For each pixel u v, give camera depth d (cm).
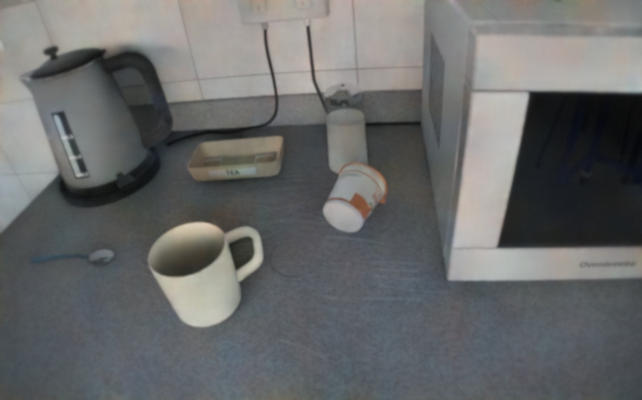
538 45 26.1
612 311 37.3
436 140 49.5
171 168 69.2
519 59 27.0
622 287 39.4
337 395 34.6
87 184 60.7
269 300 44.1
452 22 35.2
